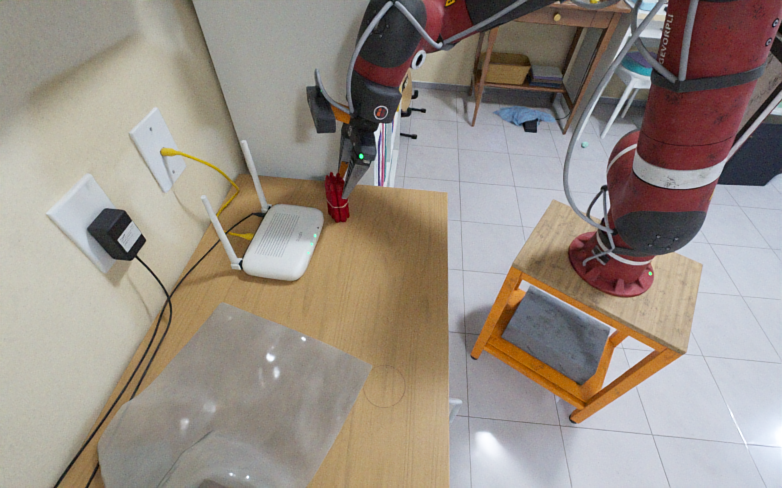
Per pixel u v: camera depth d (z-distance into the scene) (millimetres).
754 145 1977
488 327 1198
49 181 430
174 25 619
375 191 853
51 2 413
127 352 580
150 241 609
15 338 408
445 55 2582
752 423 1290
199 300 645
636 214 576
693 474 1178
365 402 546
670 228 555
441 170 2134
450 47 659
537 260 956
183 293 653
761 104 521
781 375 1411
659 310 874
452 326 1481
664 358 852
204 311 631
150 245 609
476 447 1199
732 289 1670
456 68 2643
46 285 438
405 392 559
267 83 745
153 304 630
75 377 489
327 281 684
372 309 649
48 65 416
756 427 1281
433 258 731
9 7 372
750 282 1701
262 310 638
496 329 1314
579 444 1219
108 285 530
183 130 668
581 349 1169
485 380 1344
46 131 421
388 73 566
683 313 871
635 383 959
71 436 491
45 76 414
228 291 660
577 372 1164
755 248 1844
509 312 1362
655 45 2397
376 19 496
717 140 452
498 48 2519
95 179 492
